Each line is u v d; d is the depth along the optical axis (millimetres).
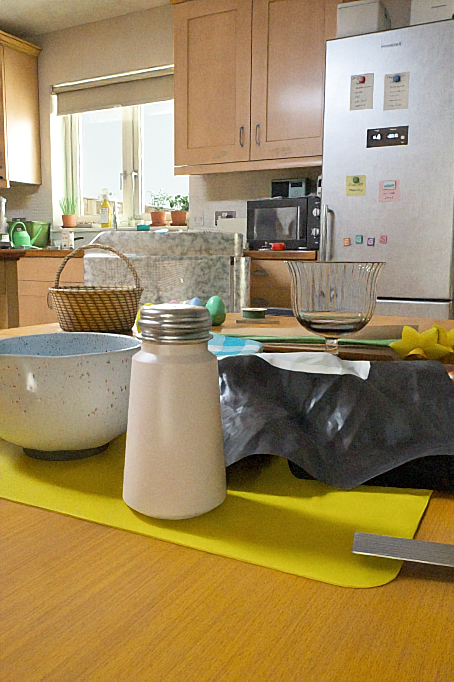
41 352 462
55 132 4427
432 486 357
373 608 236
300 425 406
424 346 720
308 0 3035
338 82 2673
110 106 4147
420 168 2549
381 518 315
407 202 2590
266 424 384
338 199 2735
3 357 359
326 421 423
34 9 3892
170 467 300
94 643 213
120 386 380
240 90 3264
